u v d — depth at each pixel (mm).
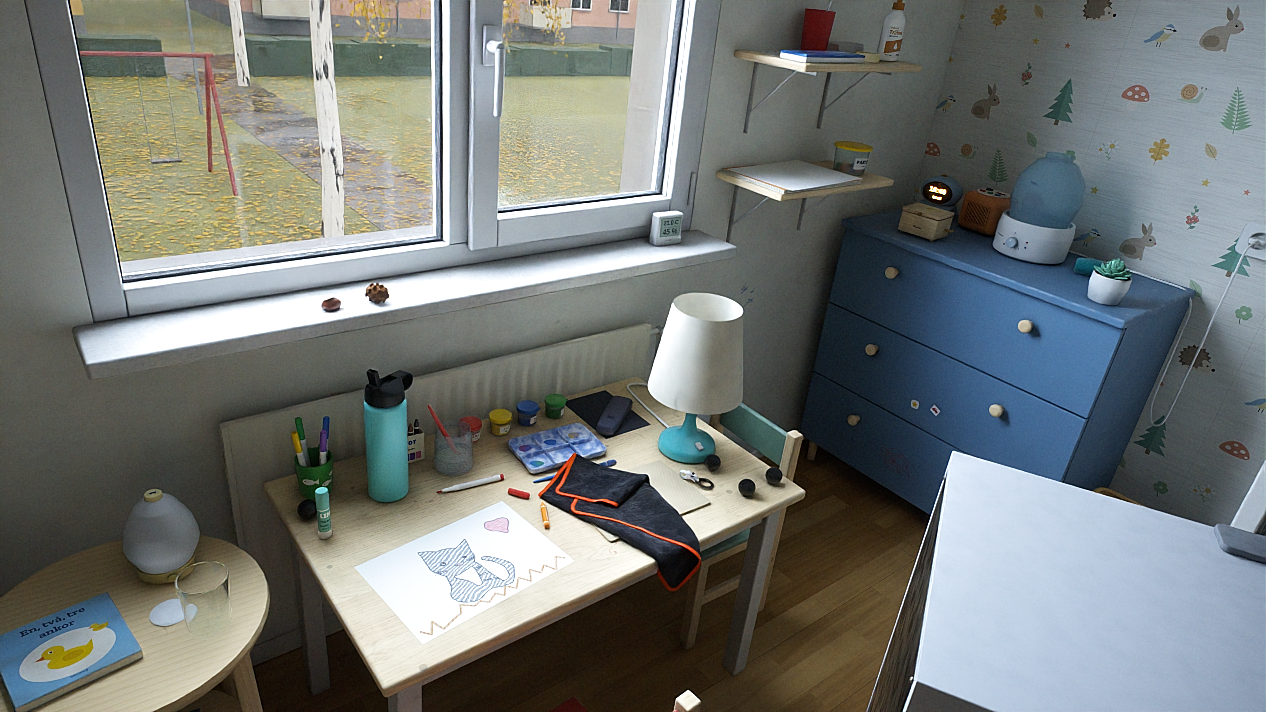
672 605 2028
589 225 1805
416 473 1557
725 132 1982
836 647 1954
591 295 1925
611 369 1982
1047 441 2002
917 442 2304
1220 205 1981
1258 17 1850
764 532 1659
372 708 1674
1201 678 817
